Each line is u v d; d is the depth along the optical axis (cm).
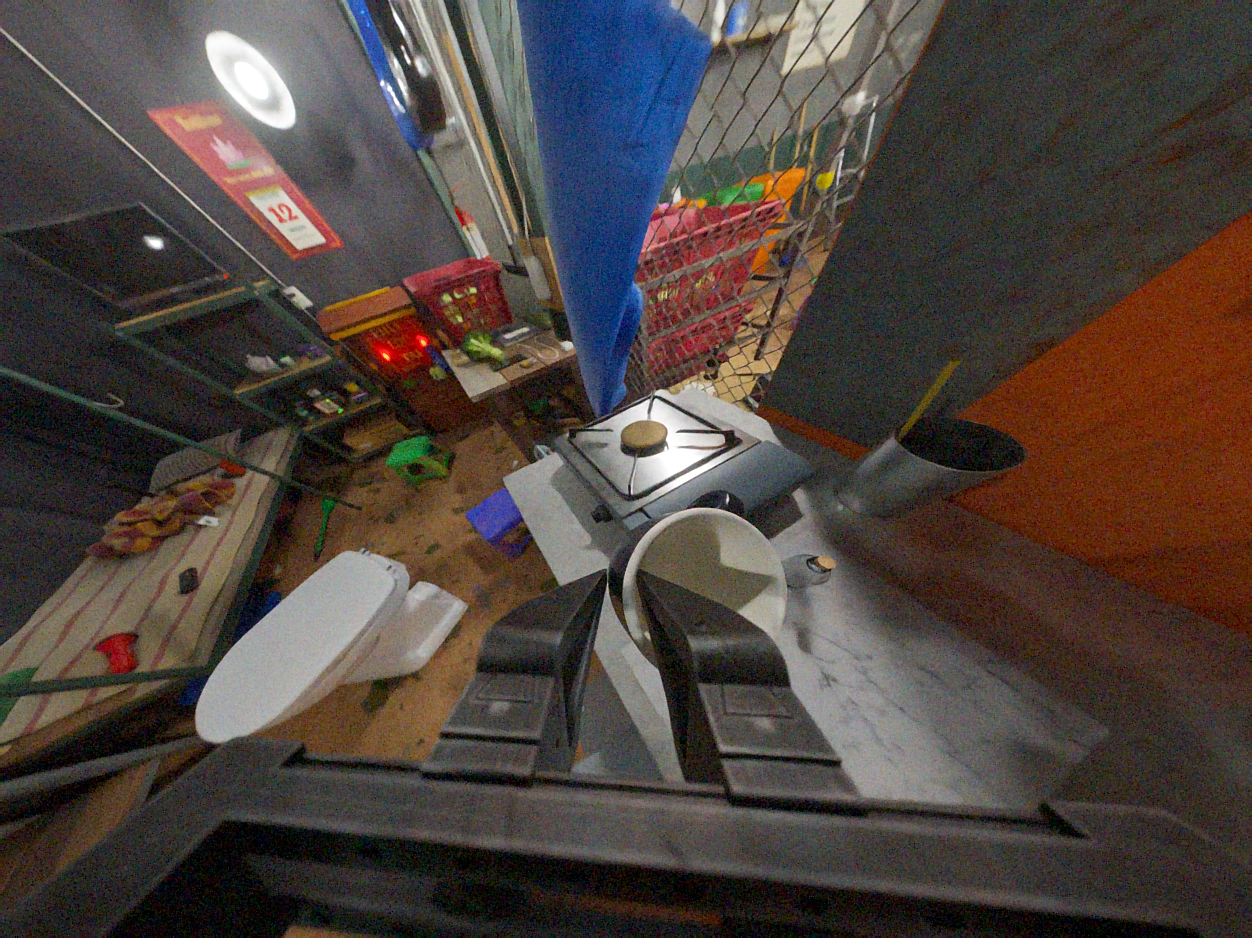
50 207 99.8
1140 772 20.6
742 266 110.0
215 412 162.4
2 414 127.7
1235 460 21.5
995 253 24.4
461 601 115.9
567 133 39.7
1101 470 26.9
